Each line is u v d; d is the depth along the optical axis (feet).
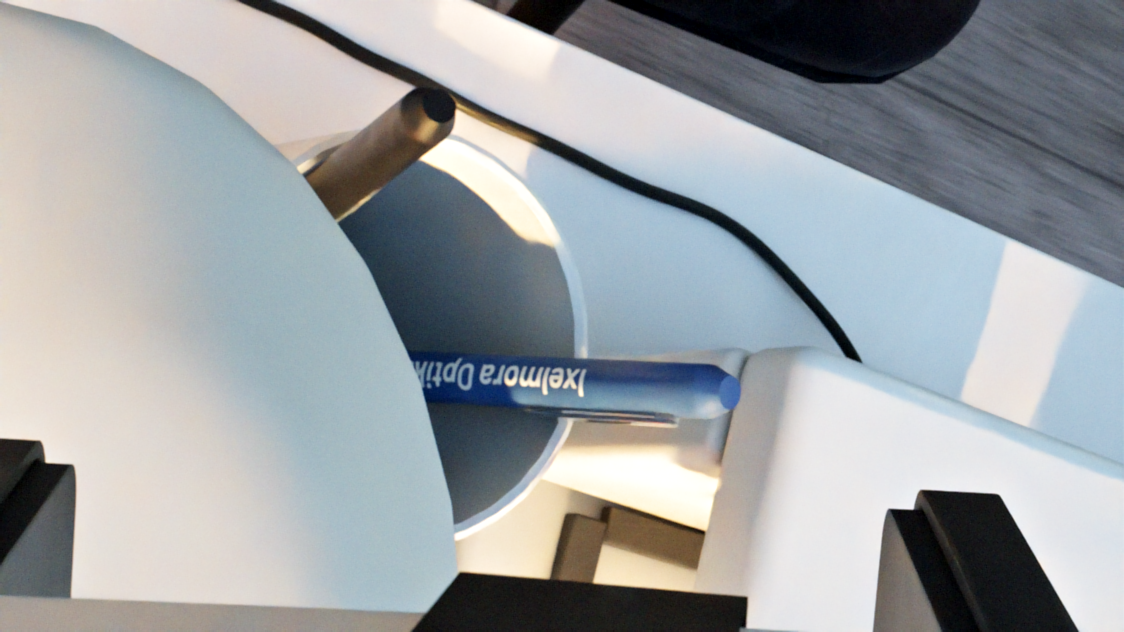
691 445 1.876
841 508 1.823
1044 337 2.517
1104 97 6.036
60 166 0.827
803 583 1.797
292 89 2.022
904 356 2.402
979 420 1.914
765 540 1.789
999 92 5.825
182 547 0.781
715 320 2.267
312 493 0.820
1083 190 5.972
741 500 1.814
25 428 0.756
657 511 2.122
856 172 2.381
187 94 0.903
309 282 0.888
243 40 1.999
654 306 2.227
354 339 0.899
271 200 0.899
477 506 1.768
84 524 0.762
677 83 5.260
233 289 0.841
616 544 2.113
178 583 0.779
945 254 2.442
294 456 0.819
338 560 0.822
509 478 1.784
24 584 0.504
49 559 0.530
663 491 2.022
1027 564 0.532
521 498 1.769
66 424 0.764
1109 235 6.015
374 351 0.913
